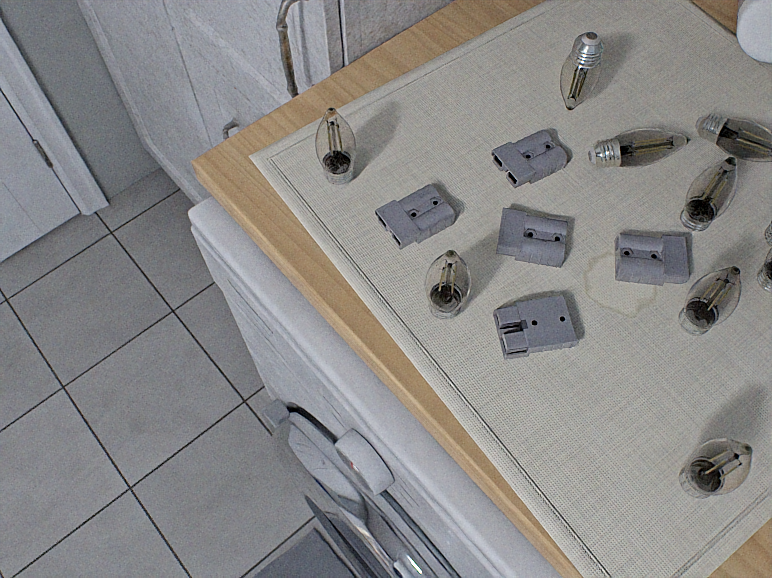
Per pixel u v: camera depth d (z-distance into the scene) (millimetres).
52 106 1596
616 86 689
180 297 1762
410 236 585
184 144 1484
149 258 1820
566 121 667
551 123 666
